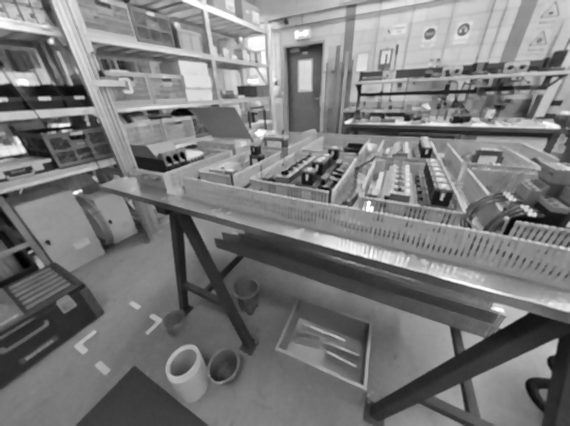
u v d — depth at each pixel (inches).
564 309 13.74
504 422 33.69
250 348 44.48
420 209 20.85
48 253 61.13
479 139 75.32
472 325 35.70
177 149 34.27
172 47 77.49
